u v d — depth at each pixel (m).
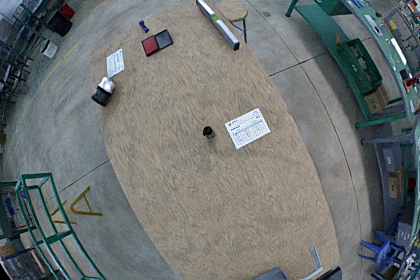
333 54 1.381
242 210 0.573
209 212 0.574
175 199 0.582
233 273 0.535
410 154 1.181
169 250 0.554
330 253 0.526
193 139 0.607
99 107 0.632
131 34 0.675
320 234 0.546
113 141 0.612
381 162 1.214
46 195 1.394
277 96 0.620
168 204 0.580
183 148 0.604
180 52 0.651
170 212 0.576
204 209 0.576
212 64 0.640
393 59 0.651
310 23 1.422
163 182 0.590
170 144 0.606
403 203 1.123
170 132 0.612
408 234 0.499
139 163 0.600
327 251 0.529
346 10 0.967
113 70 0.651
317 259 0.521
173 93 0.629
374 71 1.187
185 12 0.682
